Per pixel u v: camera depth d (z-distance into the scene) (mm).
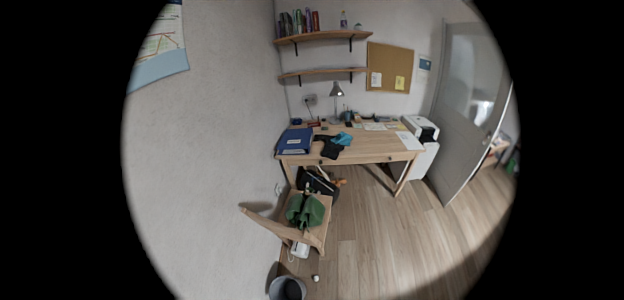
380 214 1147
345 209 1268
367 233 1012
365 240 960
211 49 304
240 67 529
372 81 1148
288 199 942
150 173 111
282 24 736
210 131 374
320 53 1042
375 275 674
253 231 594
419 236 826
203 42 251
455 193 798
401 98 1217
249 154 663
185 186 237
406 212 1085
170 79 161
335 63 1091
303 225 736
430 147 1040
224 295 212
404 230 934
